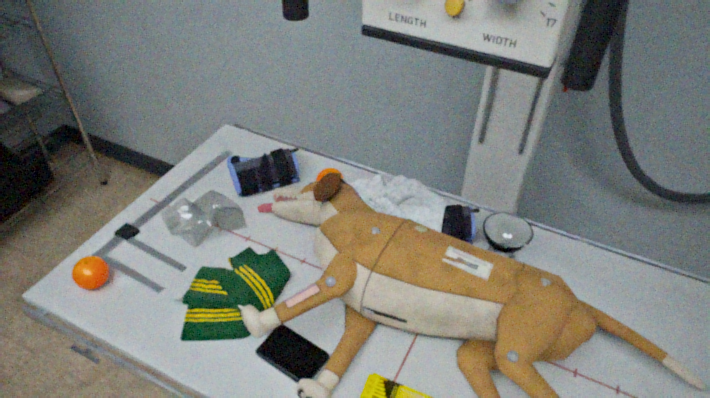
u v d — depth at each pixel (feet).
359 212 3.583
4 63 7.555
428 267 3.112
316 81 5.852
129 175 8.505
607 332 3.430
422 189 4.073
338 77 5.678
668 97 4.274
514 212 4.785
